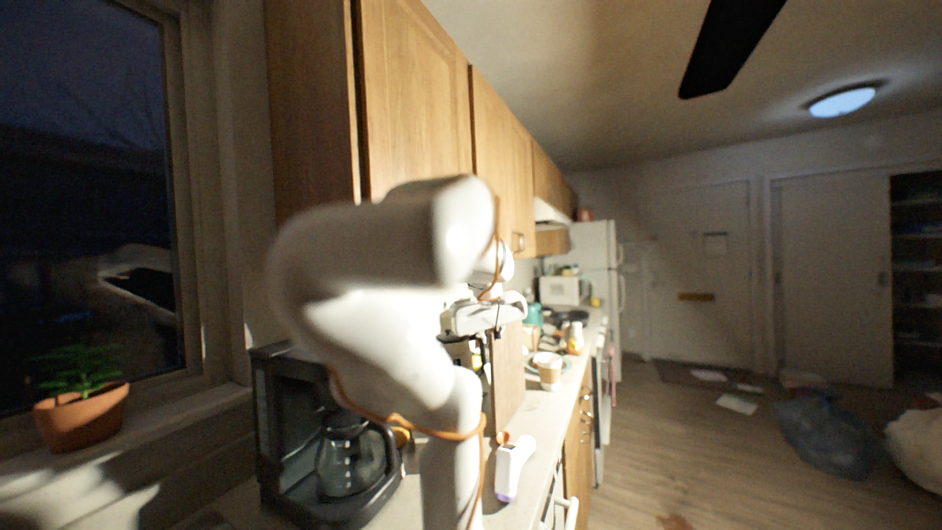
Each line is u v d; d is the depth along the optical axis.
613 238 2.530
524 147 1.473
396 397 0.281
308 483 0.537
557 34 1.254
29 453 0.427
